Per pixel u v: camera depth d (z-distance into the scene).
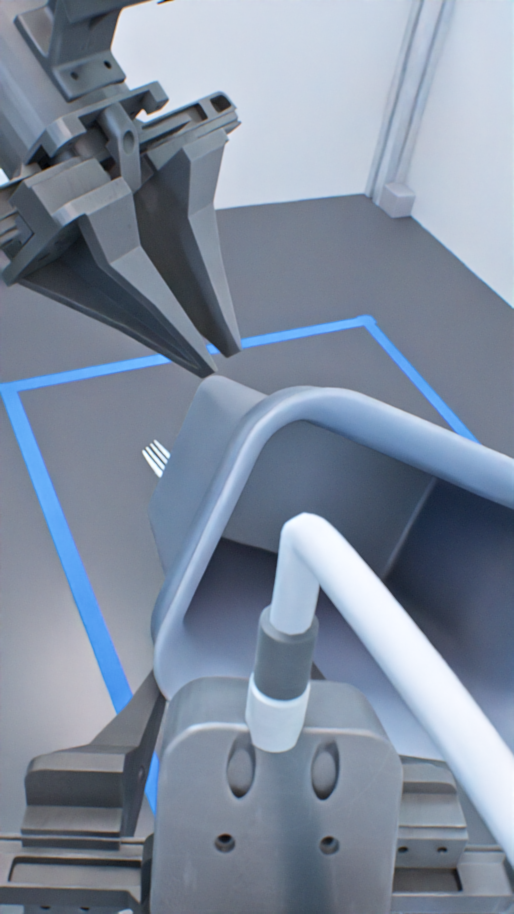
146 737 0.240
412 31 0.911
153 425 0.688
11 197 0.227
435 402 0.770
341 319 0.852
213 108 0.301
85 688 0.501
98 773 0.201
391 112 0.988
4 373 0.709
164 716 0.495
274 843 0.131
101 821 0.205
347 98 0.958
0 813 0.438
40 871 0.201
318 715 0.136
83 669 0.511
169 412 0.703
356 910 0.133
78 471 0.636
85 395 0.703
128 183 0.254
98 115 0.238
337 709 0.140
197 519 0.247
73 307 0.272
